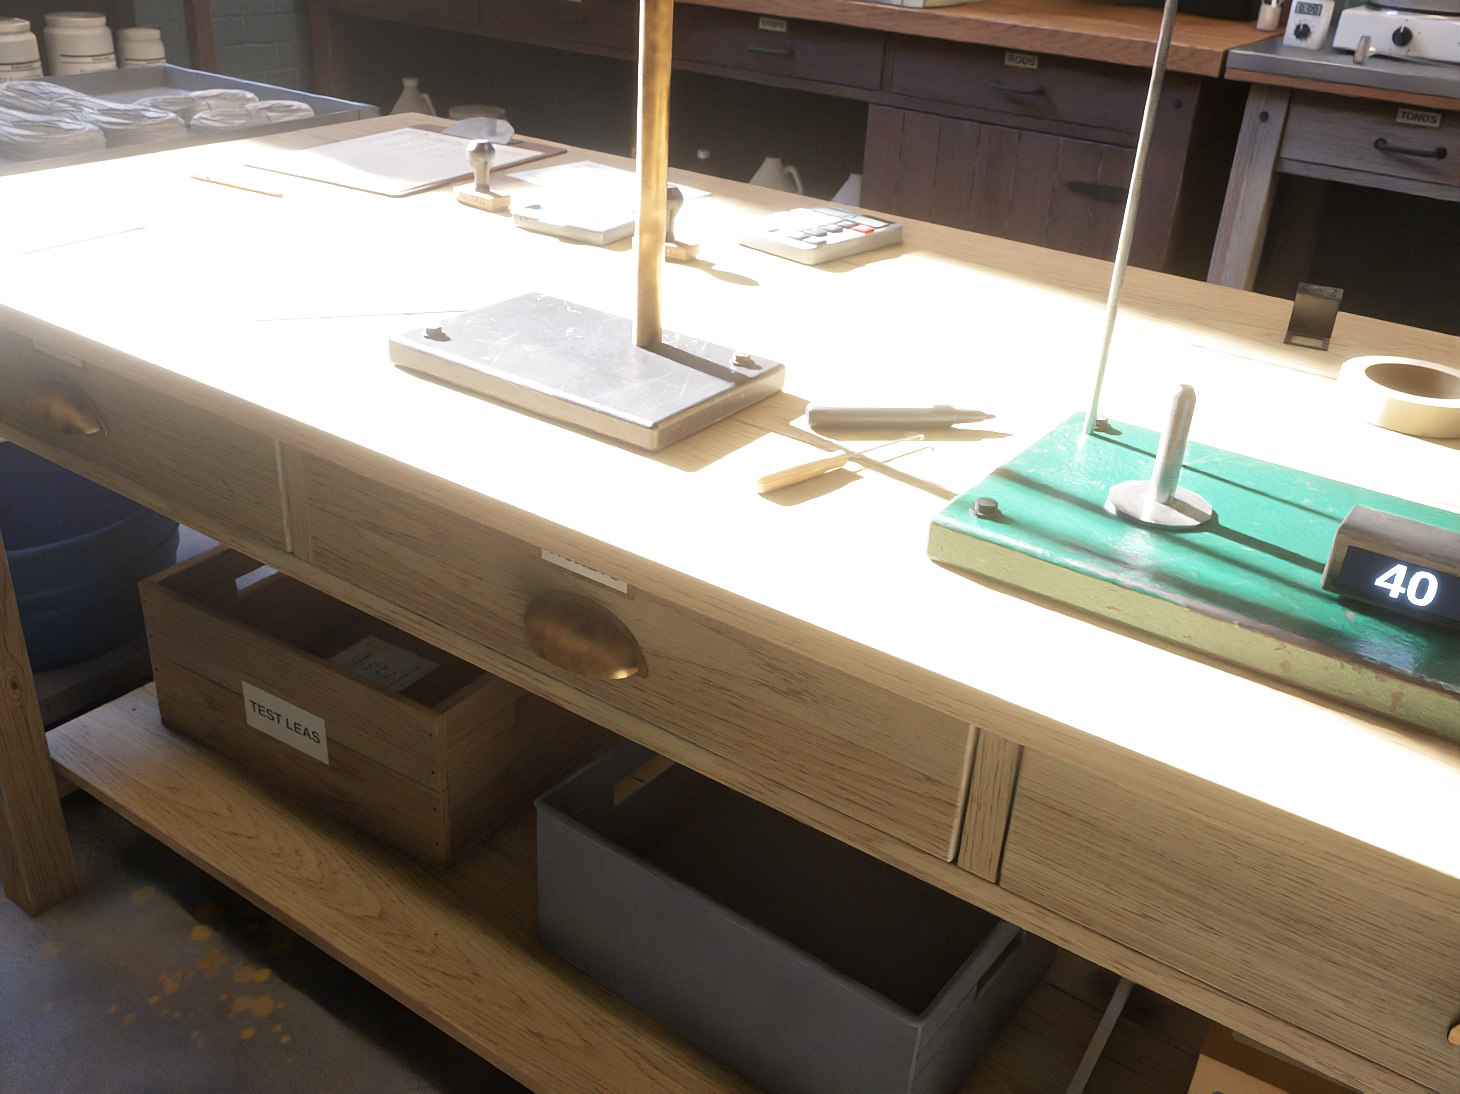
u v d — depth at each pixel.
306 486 1.000
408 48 4.296
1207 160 2.766
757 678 0.804
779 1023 1.181
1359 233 3.047
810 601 0.726
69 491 2.038
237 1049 1.478
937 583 0.752
